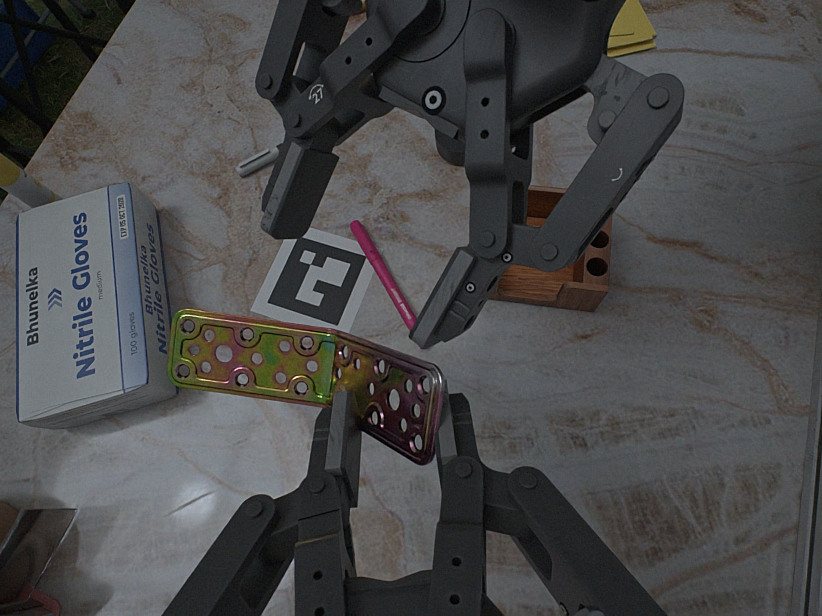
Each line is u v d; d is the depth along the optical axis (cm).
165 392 42.1
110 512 41.3
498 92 14.4
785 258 43.2
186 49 58.1
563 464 39.3
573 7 13.8
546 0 14.0
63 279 43.5
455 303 16.9
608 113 13.6
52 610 38.9
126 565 39.8
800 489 37.2
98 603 39.1
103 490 42.0
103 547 40.5
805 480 36.9
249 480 41.2
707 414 39.5
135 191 47.1
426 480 39.9
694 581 35.9
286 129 18.4
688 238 44.6
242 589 15.3
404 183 49.3
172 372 22.6
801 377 39.8
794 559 35.8
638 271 44.0
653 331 42.1
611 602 11.9
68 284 43.3
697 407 39.8
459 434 17.2
